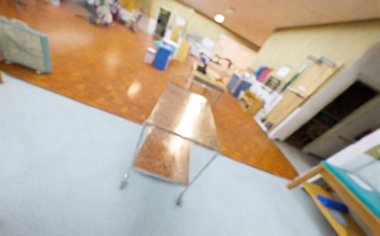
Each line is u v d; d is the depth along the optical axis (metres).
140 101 2.377
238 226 1.339
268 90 4.520
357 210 1.474
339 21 3.136
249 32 8.475
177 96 1.361
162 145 1.436
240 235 1.278
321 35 3.467
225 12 6.806
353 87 5.843
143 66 3.923
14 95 1.424
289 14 3.978
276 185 2.137
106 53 3.488
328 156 3.988
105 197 1.062
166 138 1.549
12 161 0.994
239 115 4.139
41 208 0.871
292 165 2.957
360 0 2.338
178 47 6.639
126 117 1.896
